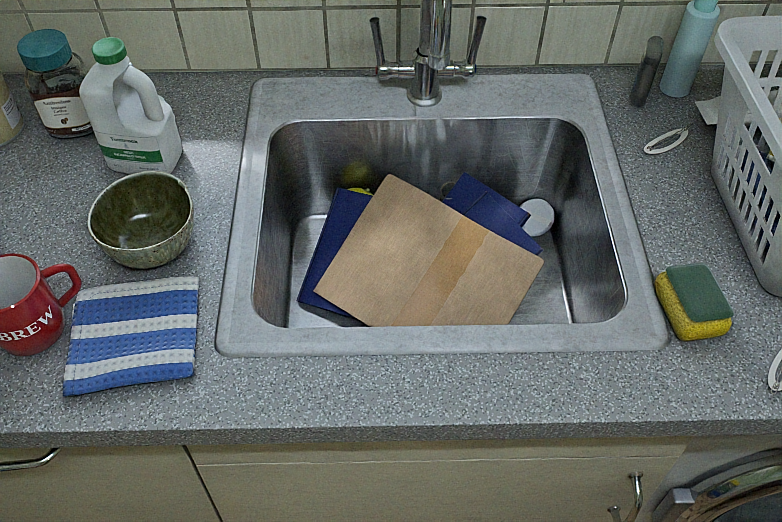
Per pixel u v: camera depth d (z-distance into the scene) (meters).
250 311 0.918
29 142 1.108
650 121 1.133
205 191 1.046
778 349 0.886
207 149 1.098
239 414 0.836
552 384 0.858
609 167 1.069
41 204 1.032
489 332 0.899
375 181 1.230
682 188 1.047
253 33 1.157
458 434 0.847
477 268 1.111
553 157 1.191
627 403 0.843
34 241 0.991
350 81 1.188
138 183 0.979
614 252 0.979
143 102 0.985
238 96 1.171
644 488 1.086
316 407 0.841
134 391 0.854
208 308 0.924
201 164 1.079
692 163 1.078
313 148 1.177
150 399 0.847
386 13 1.134
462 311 1.104
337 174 1.218
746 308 0.922
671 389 0.853
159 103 0.999
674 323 0.888
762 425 0.843
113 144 1.019
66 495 1.067
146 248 0.897
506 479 1.051
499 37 1.171
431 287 1.118
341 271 1.150
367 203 1.175
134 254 0.900
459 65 1.118
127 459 0.977
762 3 1.133
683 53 1.107
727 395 0.849
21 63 1.192
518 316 1.157
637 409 0.838
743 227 0.967
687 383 0.858
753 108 0.846
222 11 1.126
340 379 0.863
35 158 1.087
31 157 1.089
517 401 0.845
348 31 1.157
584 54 1.198
